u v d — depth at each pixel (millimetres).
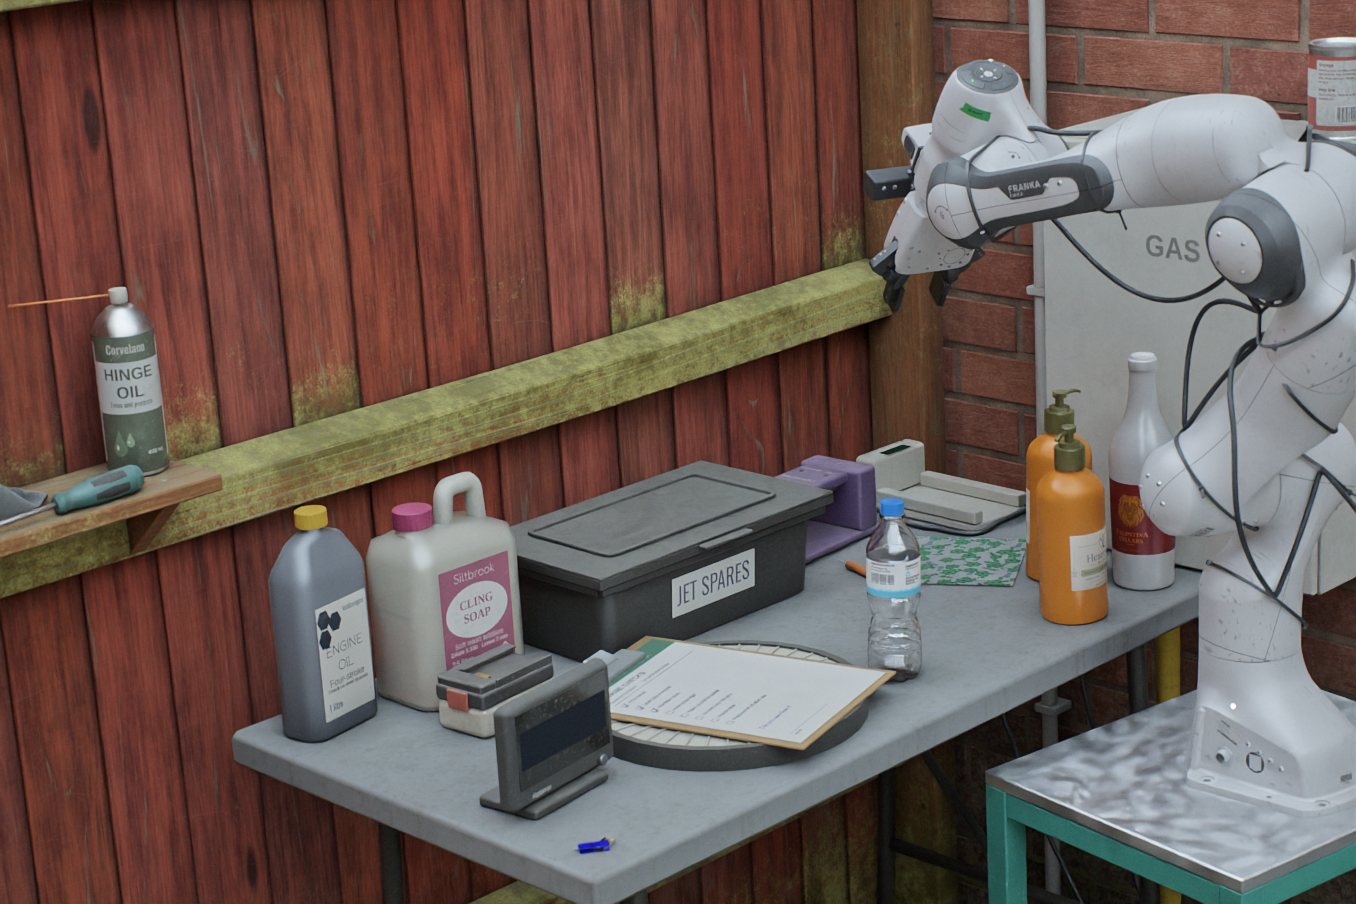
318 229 3074
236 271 2999
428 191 3177
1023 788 2922
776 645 3029
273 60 2987
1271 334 2688
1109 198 2753
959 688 2937
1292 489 2812
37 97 2781
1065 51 3483
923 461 3614
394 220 3153
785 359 3682
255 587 3089
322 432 3090
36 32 2768
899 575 2920
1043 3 3460
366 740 2890
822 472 3421
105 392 2820
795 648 3017
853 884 3975
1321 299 2622
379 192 3128
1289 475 2808
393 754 2848
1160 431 3157
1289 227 2574
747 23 3526
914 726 2849
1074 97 3491
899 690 2941
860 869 3984
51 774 2930
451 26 3169
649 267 3469
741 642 3042
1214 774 2898
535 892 3455
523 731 2634
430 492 3264
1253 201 2583
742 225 3578
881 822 3677
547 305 3354
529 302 3328
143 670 2998
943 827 3944
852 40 3680
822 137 3659
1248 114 2645
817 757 2775
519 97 3262
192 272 2961
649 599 3065
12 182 2781
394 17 3107
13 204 2786
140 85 2871
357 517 3187
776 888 3854
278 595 2853
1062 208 2786
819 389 3751
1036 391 3613
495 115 3235
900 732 2834
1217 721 2880
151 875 3050
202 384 2995
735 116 3534
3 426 2816
